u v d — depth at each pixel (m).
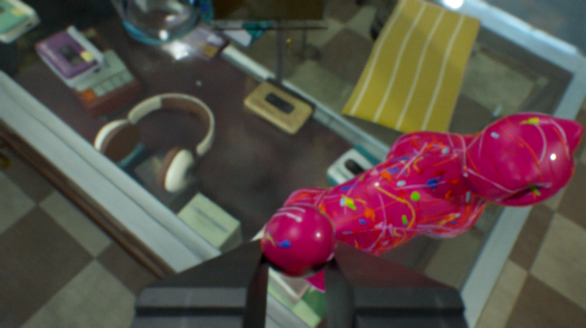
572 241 1.473
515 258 1.421
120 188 0.449
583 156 1.673
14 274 1.258
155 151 0.987
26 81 1.061
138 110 0.727
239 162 0.990
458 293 0.091
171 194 0.808
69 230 1.341
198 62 1.144
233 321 0.087
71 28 0.817
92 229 1.349
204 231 0.775
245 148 1.012
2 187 1.398
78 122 1.010
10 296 1.225
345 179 0.691
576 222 1.513
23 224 1.339
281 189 0.962
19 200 1.380
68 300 1.232
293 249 0.117
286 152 1.016
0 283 1.241
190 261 0.393
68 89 1.059
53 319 1.203
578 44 2.026
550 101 0.642
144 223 0.409
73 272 1.275
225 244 0.786
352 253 0.140
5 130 0.982
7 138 0.976
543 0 2.186
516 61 0.612
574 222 1.513
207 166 0.977
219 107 1.070
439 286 0.094
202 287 0.092
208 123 0.733
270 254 0.130
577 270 1.417
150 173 0.828
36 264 1.278
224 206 0.928
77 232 1.340
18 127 0.453
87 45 0.798
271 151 1.014
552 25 2.085
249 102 0.761
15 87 0.507
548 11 2.141
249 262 0.123
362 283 0.097
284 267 0.127
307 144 1.033
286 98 0.773
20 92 0.503
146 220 0.433
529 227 1.487
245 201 0.939
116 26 1.188
